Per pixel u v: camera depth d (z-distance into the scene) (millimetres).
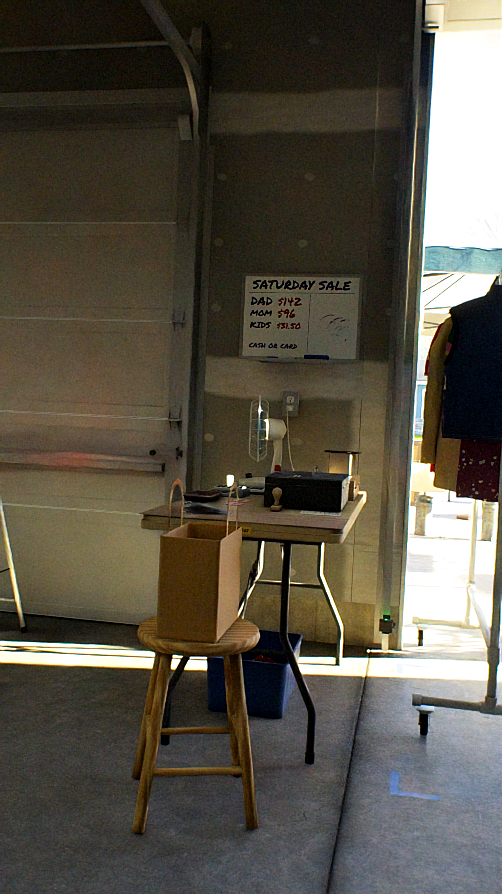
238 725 2050
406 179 3573
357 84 3604
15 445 3917
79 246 3818
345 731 2691
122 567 3832
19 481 3919
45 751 2433
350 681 3195
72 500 3866
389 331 3614
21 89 3915
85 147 3796
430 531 7199
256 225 3714
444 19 3393
